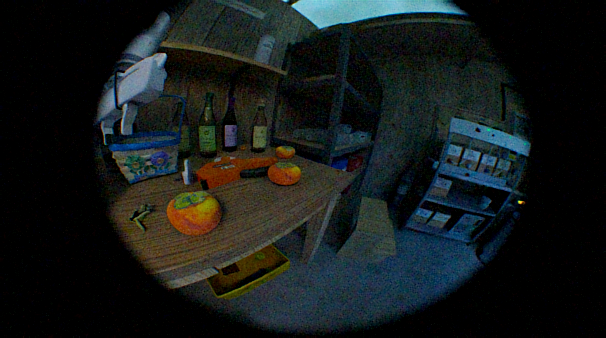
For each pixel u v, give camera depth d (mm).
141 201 78
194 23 170
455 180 845
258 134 475
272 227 143
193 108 395
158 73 62
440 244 532
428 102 971
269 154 503
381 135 1385
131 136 115
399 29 588
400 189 1165
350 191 1530
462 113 717
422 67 888
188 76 315
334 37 469
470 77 534
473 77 505
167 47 116
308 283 391
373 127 1432
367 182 1557
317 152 579
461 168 629
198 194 117
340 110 505
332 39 491
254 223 143
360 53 597
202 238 86
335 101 487
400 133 1241
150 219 64
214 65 339
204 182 179
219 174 212
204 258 61
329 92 699
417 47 765
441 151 768
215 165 245
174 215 71
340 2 416
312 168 403
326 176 351
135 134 127
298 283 385
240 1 218
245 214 157
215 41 313
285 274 446
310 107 1034
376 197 1489
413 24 421
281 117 833
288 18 500
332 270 503
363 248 550
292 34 604
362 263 549
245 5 257
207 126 320
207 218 94
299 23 585
